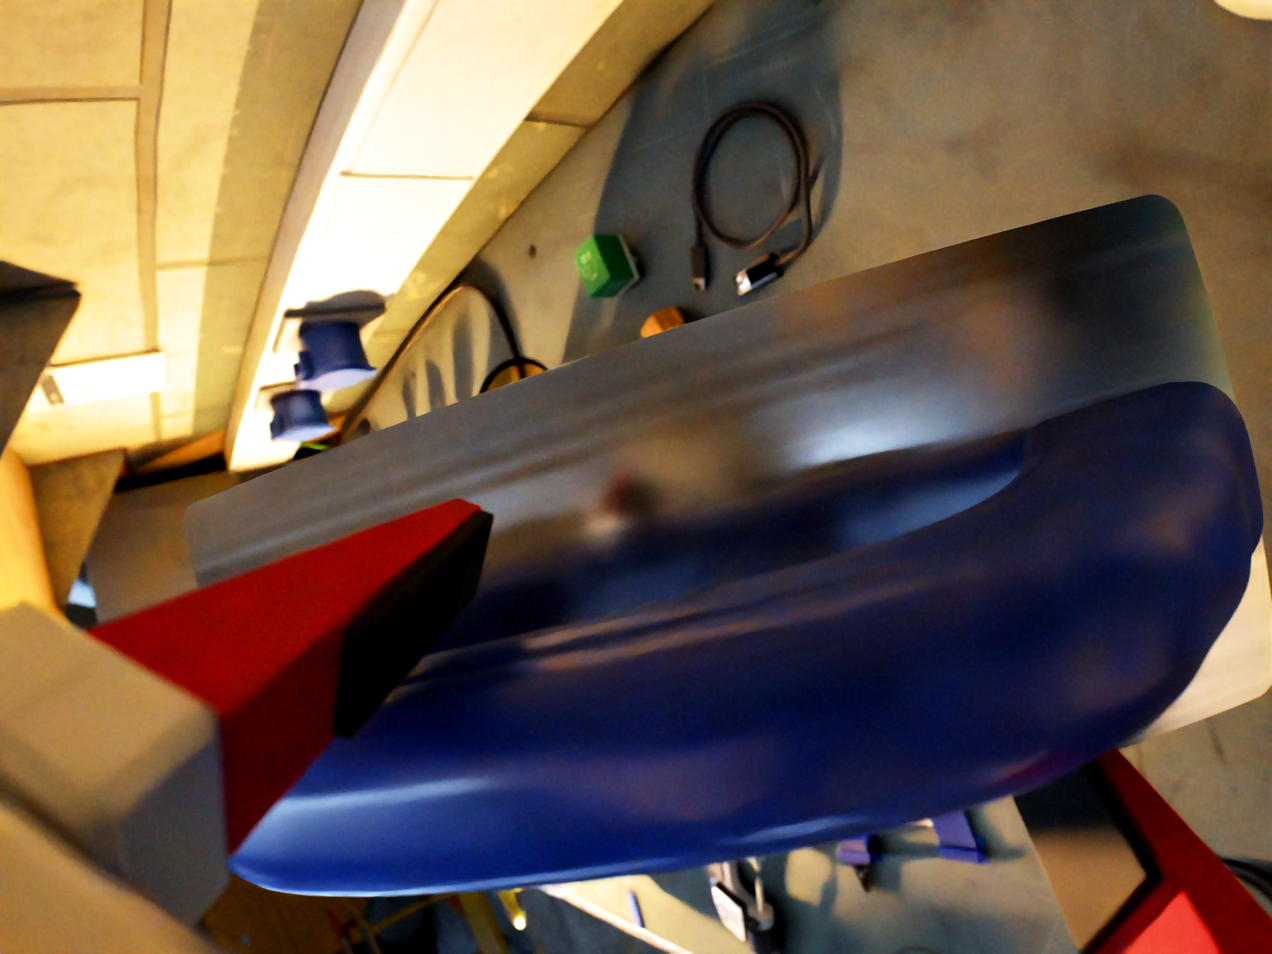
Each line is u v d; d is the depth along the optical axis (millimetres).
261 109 330
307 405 676
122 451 791
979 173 279
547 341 566
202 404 757
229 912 4373
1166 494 58
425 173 381
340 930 4215
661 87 411
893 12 286
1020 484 79
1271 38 173
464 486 131
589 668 60
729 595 66
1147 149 222
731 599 65
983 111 269
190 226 409
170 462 941
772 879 489
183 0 235
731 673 54
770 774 53
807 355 118
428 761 59
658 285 453
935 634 51
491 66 304
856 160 324
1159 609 50
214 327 575
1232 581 60
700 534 123
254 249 474
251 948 4384
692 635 59
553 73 328
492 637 132
